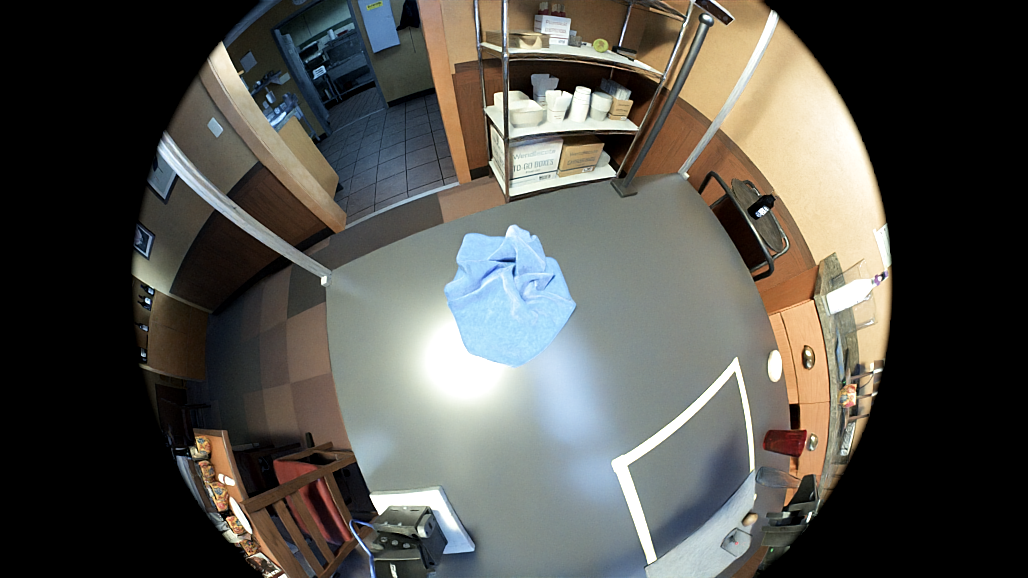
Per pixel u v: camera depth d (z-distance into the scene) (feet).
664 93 2.372
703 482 0.718
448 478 0.848
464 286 1.167
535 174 3.776
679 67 1.728
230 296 3.263
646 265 1.313
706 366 1.044
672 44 1.477
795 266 1.325
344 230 4.273
